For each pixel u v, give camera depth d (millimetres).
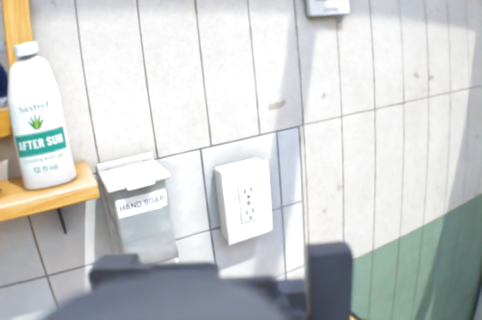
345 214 902
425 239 1070
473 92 1043
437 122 986
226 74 705
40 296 637
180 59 664
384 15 835
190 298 88
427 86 942
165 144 684
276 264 844
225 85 709
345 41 803
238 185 715
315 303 187
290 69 759
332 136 837
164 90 664
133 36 622
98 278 185
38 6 547
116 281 96
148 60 641
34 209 490
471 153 1095
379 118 887
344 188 883
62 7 563
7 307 613
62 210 629
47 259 632
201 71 684
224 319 80
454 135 1034
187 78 676
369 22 821
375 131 890
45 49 567
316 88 794
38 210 493
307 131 806
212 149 724
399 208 985
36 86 487
